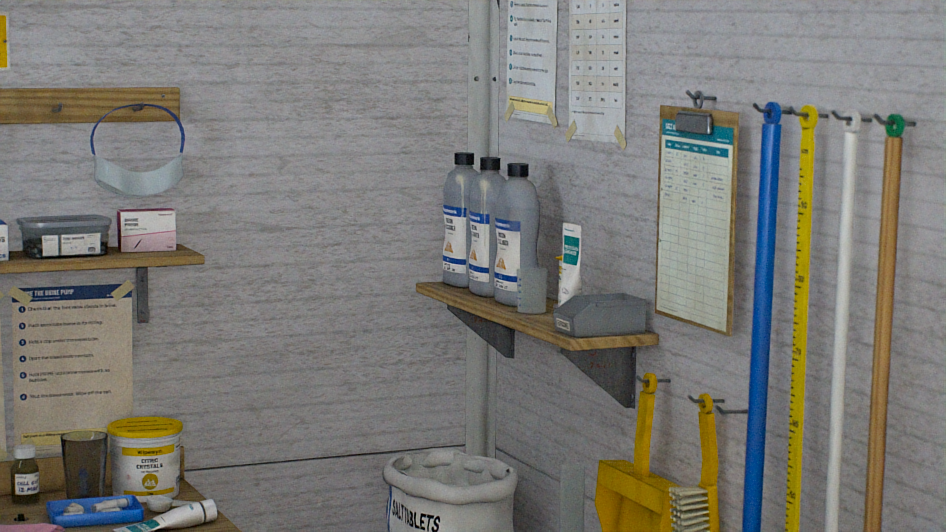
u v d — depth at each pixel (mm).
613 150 3093
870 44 2417
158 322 3354
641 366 3038
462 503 3282
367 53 3444
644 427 2931
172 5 3290
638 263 3031
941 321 2308
